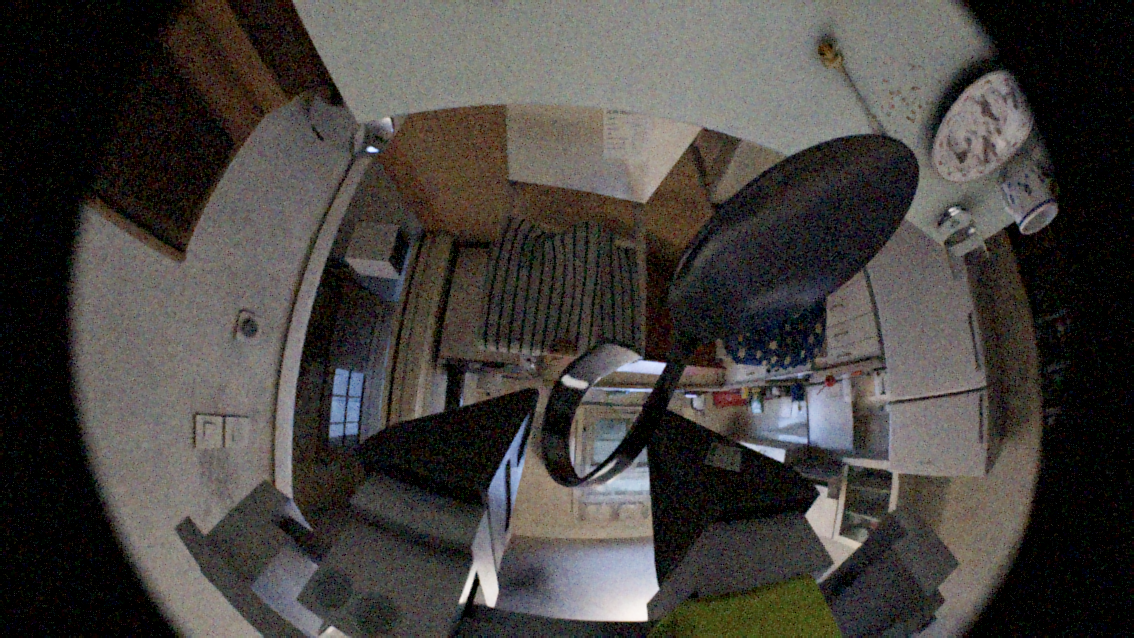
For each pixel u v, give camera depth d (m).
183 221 0.189
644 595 1.554
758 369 2.075
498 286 0.645
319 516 1.797
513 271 0.661
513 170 0.657
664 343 1.614
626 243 0.742
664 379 0.066
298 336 0.608
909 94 0.088
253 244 0.422
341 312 2.372
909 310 0.741
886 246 0.865
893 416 0.769
